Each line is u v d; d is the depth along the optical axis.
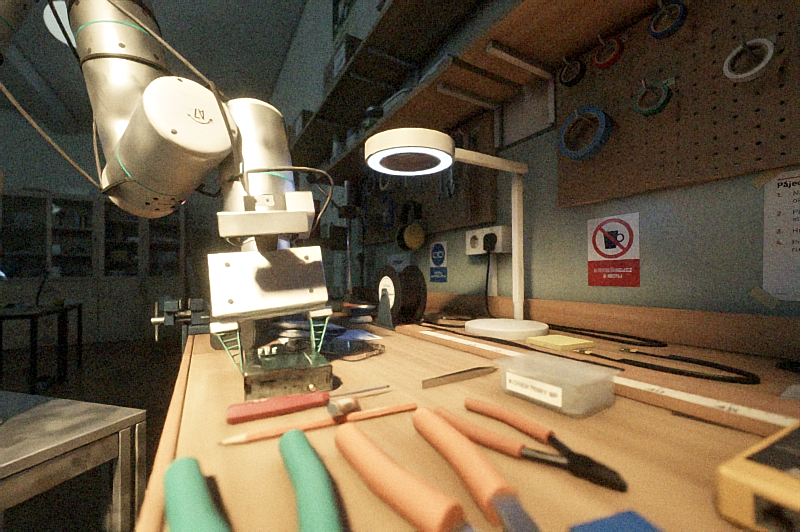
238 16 3.041
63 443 0.441
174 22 3.108
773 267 0.514
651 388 0.324
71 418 0.513
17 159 4.699
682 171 0.593
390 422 0.283
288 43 3.398
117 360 4.008
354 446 0.211
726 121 0.544
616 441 0.249
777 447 0.185
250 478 0.206
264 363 0.376
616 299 0.711
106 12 0.454
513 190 0.744
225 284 0.410
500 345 0.527
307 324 0.653
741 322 0.519
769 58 0.473
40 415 0.525
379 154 0.547
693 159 0.580
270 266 0.434
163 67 0.486
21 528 1.334
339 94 1.592
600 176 0.716
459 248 1.149
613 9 0.639
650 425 0.274
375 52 1.266
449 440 0.218
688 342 0.576
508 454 0.226
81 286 4.611
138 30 0.473
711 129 0.560
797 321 0.470
